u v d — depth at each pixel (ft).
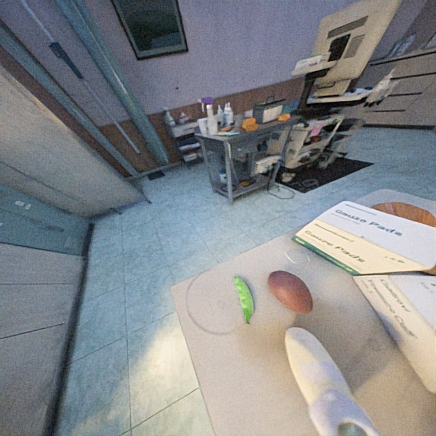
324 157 4.740
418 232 0.516
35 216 3.408
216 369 0.565
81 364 2.305
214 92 6.333
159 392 1.926
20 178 3.354
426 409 0.426
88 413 1.901
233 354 0.589
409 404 0.436
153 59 4.816
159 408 1.824
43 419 1.734
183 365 2.081
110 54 3.151
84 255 4.090
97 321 2.756
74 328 2.737
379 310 0.587
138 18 4.061
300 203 4.209
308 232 0.762
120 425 1.779
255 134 2.718
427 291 0.493
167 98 5.823
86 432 1.787
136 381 2.045
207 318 0.700
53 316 2.443
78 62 4.258
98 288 3.298
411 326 0.480
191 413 1.750
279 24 5.395
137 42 4.389
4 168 3.093
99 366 2.245
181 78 5.500
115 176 4.269
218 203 4.962
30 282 2.467
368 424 0.332
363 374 0.493
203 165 7.947
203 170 7.411
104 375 2.155
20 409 1.647
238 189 4.542
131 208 5.802
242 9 4.725
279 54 6.175
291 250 0.890
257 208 4.390
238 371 0.551
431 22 5.382
